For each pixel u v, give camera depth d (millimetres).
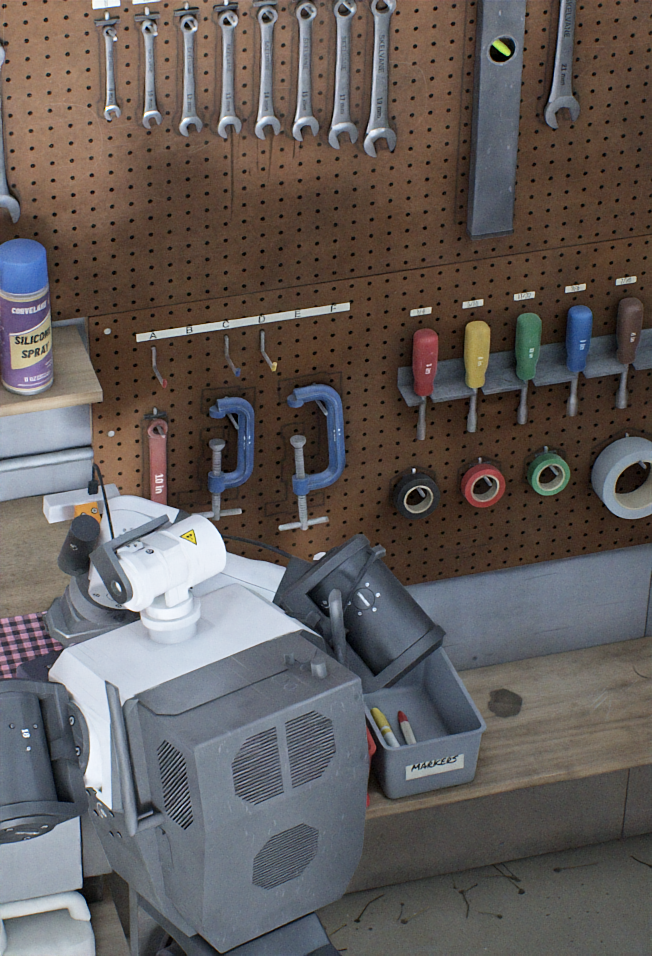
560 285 3931
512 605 4300
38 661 3588
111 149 3593
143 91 3557
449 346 3937
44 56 3487
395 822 4505
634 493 4165
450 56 3658
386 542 4117
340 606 2894
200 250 3723
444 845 4570
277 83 3607
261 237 3739
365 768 2870
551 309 3951
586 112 3771
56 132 3555
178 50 3537
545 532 4196
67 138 3565
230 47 3539
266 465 3968
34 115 3532
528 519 4171
